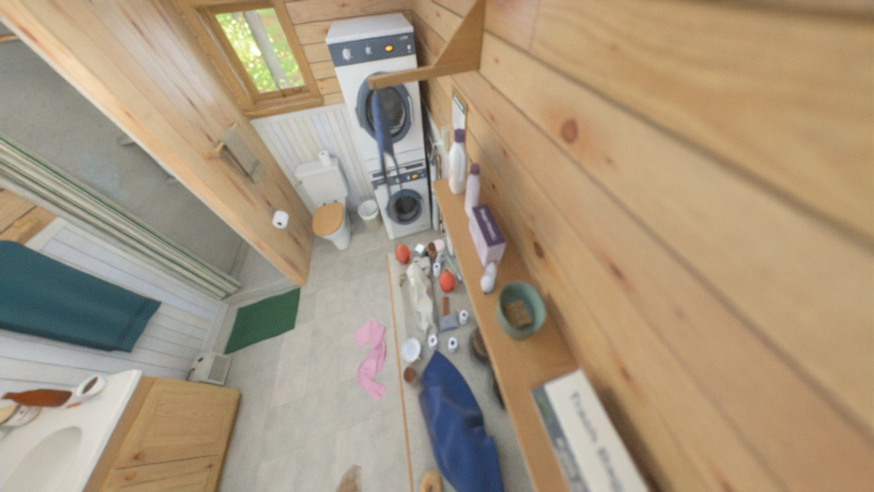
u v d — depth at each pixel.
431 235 2.645
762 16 0.200
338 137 2.247
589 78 0.376
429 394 0.899
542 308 0.573
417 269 1.180
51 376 1.139
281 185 2.225
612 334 0.434
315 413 1.664
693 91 0.253
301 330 2.045
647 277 0.346
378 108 0.572
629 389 0.420
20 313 1.041
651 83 0.291
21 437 0.974
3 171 1.067
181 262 1.724
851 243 0.180
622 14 0.308
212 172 1.432
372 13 1.692
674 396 0.341
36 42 0.836
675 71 0.265
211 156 1.449
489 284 0.642
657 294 0.336
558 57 0.431
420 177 2.103
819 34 0.176
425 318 1.091
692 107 0.257
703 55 0.240
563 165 0.474
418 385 0.204
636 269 0.360
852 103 0.168
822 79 0.178
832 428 0.206
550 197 0.536
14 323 1.019
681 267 0.299
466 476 0.697
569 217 0.487
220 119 1.591
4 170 1.068
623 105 0.339
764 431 0.251
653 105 0.293
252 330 2.062
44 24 0.821
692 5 0.241
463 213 0.890
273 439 1.586
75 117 1.405
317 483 1.441
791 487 0.239
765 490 0.260
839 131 0.175
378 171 1.927
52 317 1.129
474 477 0.694
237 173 1.652
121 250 1.510
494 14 0.618
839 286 0.188
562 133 0.459
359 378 1.765
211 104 1.536
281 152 2.183
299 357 1.906
